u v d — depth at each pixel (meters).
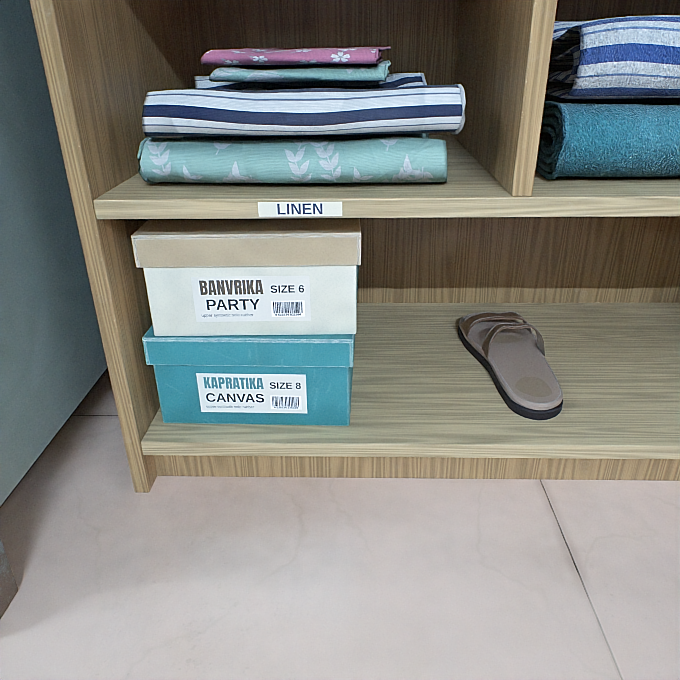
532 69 0.482
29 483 0.705
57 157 0.637
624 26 0.504
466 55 0.752
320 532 0.629
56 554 0.606
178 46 0.794
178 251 0.590
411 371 0.790
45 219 0.612
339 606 0.546
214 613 0.541
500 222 0.932
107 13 0.570
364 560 0.594
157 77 0.712
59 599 0.557
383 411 0.705
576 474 0.694
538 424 0.677
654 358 0.813
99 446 0.768
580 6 0.799
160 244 0.587
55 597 0.559
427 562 0.591
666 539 0.614
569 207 0.529
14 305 0.558
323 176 0.548
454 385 0.756
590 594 0.554
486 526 0.633
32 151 0.588
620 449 0.643
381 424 0.682
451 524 0.637
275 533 0.628
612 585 0.563
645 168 0.553
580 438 0.653
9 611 0.546
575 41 0.588
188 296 0.617
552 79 0.588
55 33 0.477
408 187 0.567
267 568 0.587
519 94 0.503
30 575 0.583
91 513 0.659
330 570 0.583
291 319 0.627
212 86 0.729
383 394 0.739
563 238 0.941
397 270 0.972
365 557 0.598
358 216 0.538
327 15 0.812
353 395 0.738
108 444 0.772
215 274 0.606
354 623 0.530
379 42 0.825
